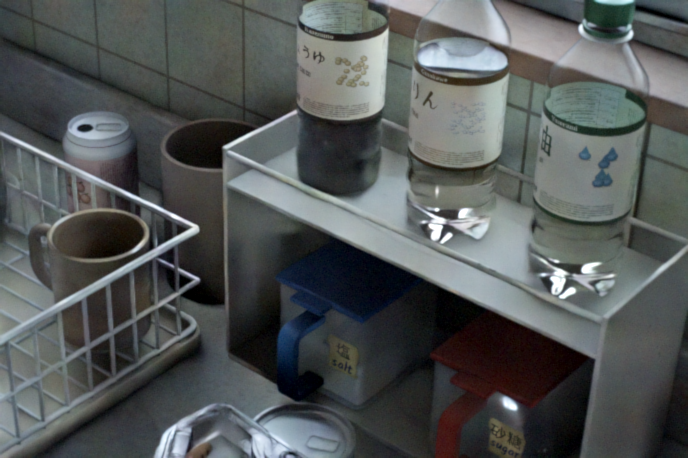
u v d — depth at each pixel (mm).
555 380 962
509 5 1077
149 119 1331
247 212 1085
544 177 891
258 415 996
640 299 892
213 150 1224
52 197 1352
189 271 1189
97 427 1058
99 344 1090
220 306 1202
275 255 1137
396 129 1083
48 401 1077
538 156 897
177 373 1119
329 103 993
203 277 1187
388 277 1067
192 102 1309
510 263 965
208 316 1188
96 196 1225
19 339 1116
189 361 1133
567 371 972
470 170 945
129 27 1326
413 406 1082
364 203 1030
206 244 1169
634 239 1035
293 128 1092
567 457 1036
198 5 1250
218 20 1240
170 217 1103
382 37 982
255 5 1201
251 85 1246
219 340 1159
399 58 1117
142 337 1111
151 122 1331
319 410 1009
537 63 998
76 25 1380
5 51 1446
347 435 986
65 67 1410
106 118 1242
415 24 1059
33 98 1446
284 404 1008
